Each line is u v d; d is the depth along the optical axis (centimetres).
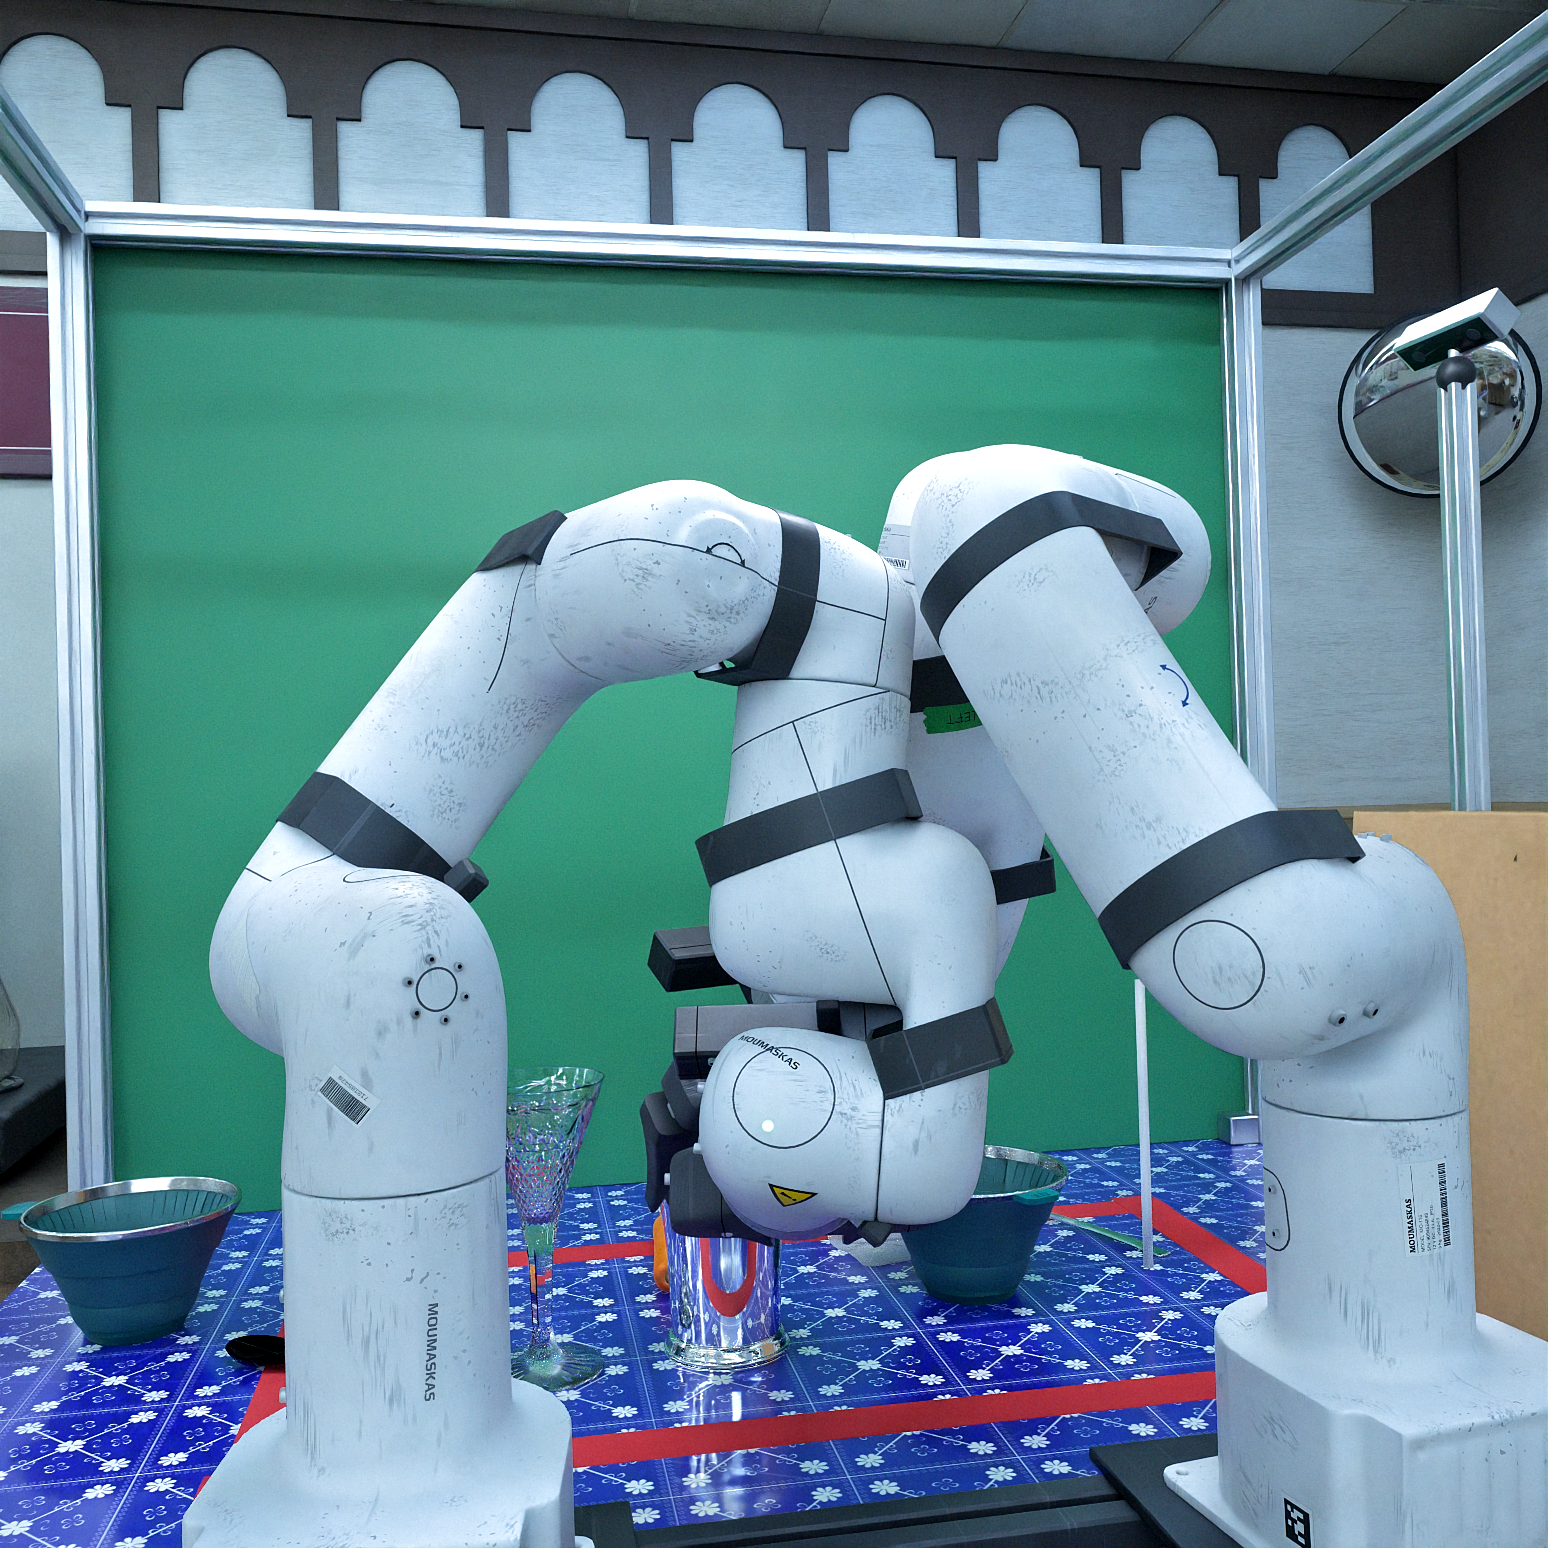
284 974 50.7
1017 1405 82.1
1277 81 494.1
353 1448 48.8
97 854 121.3
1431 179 507.6
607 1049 131.5
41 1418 84.1
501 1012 52.2
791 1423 80.6
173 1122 124.7
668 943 84.2
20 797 195.7
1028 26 462.3
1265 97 495.3
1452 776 106.9
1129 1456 65.6
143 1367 91.4
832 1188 59.5
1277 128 496.0
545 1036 130.5
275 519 127.1
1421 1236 55.8
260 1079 126.1
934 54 469.6
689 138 454.9
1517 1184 80.4
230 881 125.9
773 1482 73.8
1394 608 503.9
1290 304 495.8
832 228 465.6
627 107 451.2
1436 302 507.1
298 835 60.7
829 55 463.7
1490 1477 51.8
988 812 73.4
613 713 132.1
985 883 61.9
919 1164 59.2
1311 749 496.5
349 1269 48.9
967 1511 62.6
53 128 419.3
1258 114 494.6
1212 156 492.9
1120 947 52.9
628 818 132.2
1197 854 50.2
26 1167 154.2
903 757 63.6
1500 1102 82.0
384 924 49.5
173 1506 73.0
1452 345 106.2
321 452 127.9
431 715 64.0
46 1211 99.3
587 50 449.0
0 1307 103.3
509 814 130.3
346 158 435.7
